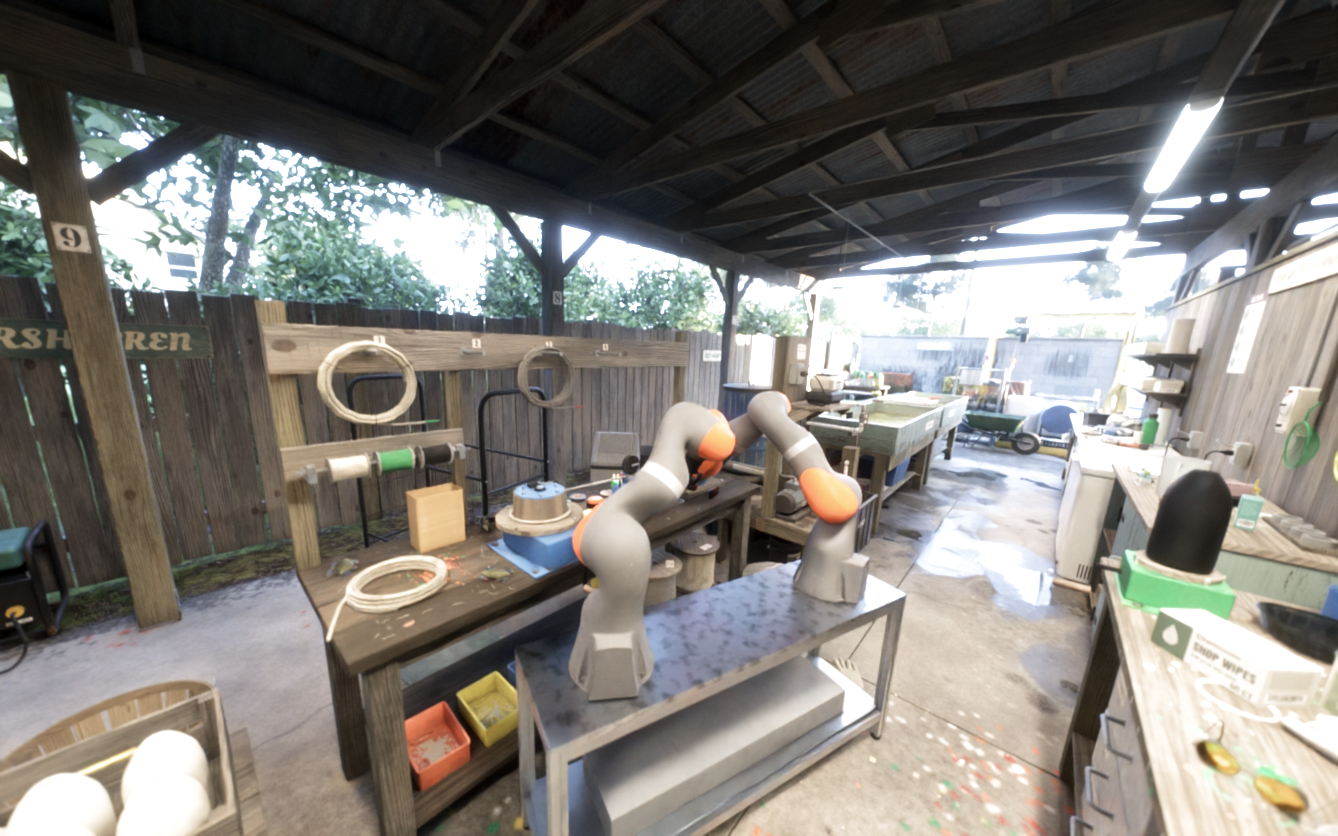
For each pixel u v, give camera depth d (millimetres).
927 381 10665
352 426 2790
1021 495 4966
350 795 1474
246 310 2831
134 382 2533
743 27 2516
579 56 1874
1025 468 6190
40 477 2345
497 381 4200
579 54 1861
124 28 1806
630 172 3426
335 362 1266
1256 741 806
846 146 3543
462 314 3854
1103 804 1110
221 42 2253
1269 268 2662
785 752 1527
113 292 2423
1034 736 1805
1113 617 1208
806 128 2494
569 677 1171
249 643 2167
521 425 4474
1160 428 3745
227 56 2343
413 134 3007
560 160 3641
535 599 1423
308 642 2190
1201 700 900
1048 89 3384
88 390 1977
